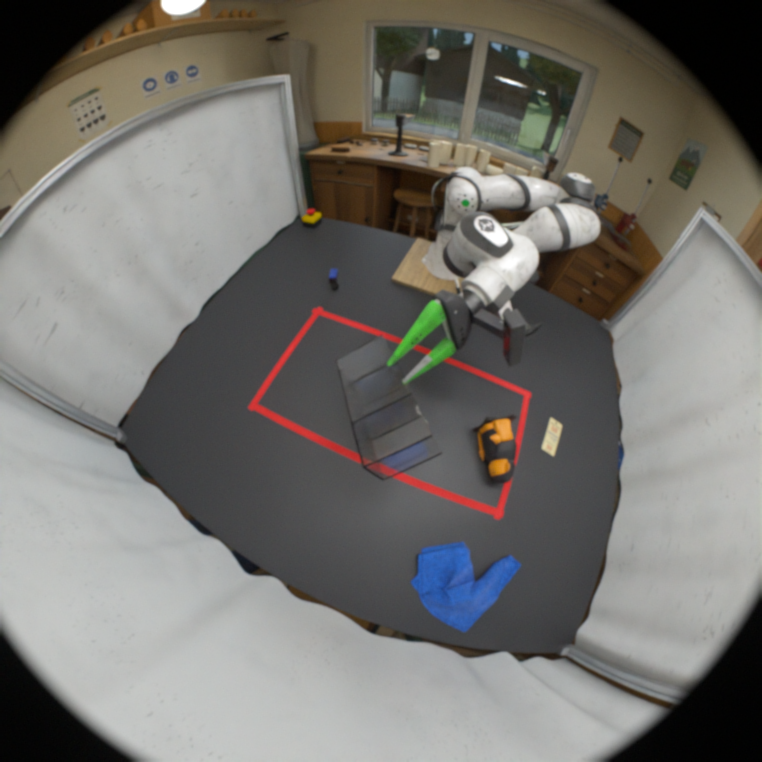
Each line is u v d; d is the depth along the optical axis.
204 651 0.149
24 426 0.187
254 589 0.373
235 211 0.755
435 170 1.208
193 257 0.689
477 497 0.556
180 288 0.688
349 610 0.434
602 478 0.553
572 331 0.806
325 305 0.818
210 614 0.236
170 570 0.267
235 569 0.439
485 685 0.233
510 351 0.374
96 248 0.351
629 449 0.563
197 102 0.336
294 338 0.756
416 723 0.132
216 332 0.770
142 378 0.663
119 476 0.437
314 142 1.532
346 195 1.647
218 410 0.646
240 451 0.598
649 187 0.745
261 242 0.971
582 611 0.370
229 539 0.495
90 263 0.350
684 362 0.379
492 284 0.391
